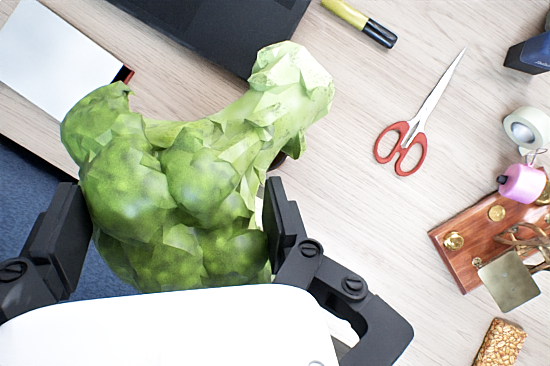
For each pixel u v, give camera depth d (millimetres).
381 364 116
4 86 442
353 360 116
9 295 113
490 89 470
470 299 495
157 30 433
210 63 450
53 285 130
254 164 210
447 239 467
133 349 95
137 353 94
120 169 150
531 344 505
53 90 435
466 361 503
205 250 163
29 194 417
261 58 232
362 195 474
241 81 454
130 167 151
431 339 497
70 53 432
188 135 159
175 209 158
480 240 473
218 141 208
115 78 437
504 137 476
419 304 492
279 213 152
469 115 471
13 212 373
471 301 495
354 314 133
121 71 437
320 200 472
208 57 435
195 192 153
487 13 461
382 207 477
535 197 428
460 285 480
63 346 95
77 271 149
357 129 466
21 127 447
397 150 465
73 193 149
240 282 165
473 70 466
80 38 431
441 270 489
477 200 482
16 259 123
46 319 101
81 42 432
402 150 466
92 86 437
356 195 474
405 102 466
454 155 475
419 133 464
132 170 151
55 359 92
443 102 468
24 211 385
